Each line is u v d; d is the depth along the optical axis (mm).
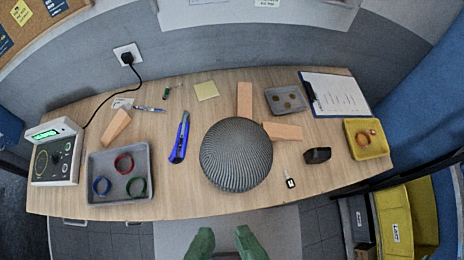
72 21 287
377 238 733
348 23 294
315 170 494
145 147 505
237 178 370
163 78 623
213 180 421
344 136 540
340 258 1113
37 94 450
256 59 617
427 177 619
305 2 255
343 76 653
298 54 606
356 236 1017
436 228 475
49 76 411
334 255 1129
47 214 395
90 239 1121
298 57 622
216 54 570
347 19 283
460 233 185
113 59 477
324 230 1224
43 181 404
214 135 384
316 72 651
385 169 492
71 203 426
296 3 259
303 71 648
